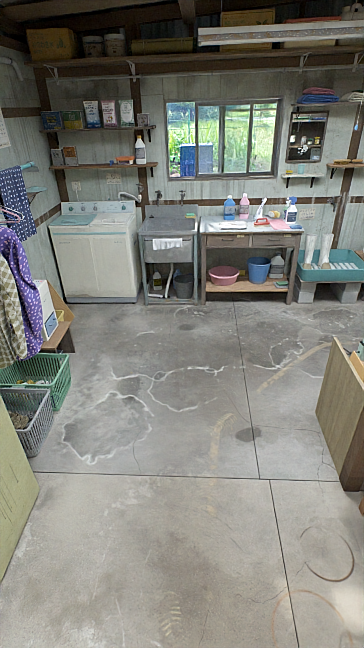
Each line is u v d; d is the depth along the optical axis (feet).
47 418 7.422
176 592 4.973
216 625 4.643
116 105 10.543
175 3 9.227
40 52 9.201
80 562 5.344
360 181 11.288
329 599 4.845
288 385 8.534
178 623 4.674
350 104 10.197
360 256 11.985
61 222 11.030
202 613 4.758
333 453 6.671
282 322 10.989
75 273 11.733
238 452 6.939
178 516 5.894
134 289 11.952
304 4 9.221
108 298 12.213
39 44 9.111
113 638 4.564
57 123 10.425
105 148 11.194
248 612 4.751
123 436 7.371
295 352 9.648
